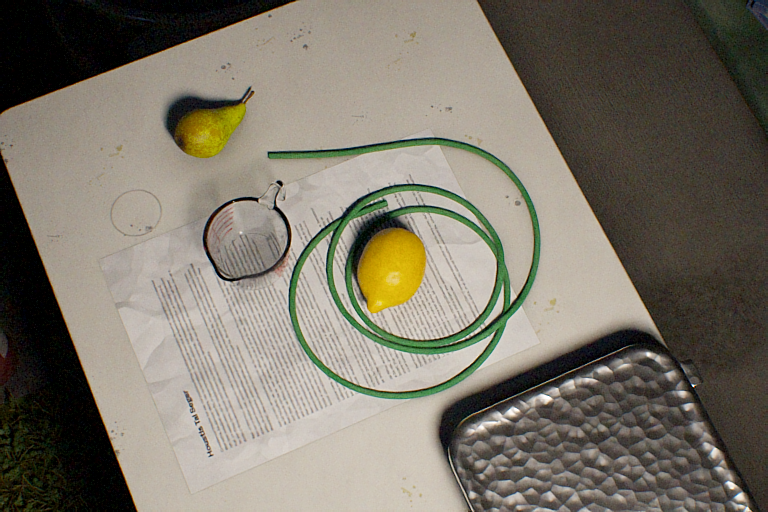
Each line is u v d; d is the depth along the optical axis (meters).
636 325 1.465
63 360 2.213
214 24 1.958
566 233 1.504
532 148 1.543
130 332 1.455
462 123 1.554
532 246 1.498
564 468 1.339
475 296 1.474
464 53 1.588
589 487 1.332
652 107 2.390
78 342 1.451
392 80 1.574
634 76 2.412
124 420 1.419
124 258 1.487
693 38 2.443
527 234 1.503
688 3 1.976
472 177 1.529
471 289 1.477
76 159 1.532
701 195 2.327
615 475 1.337
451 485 1.398
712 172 2.343
